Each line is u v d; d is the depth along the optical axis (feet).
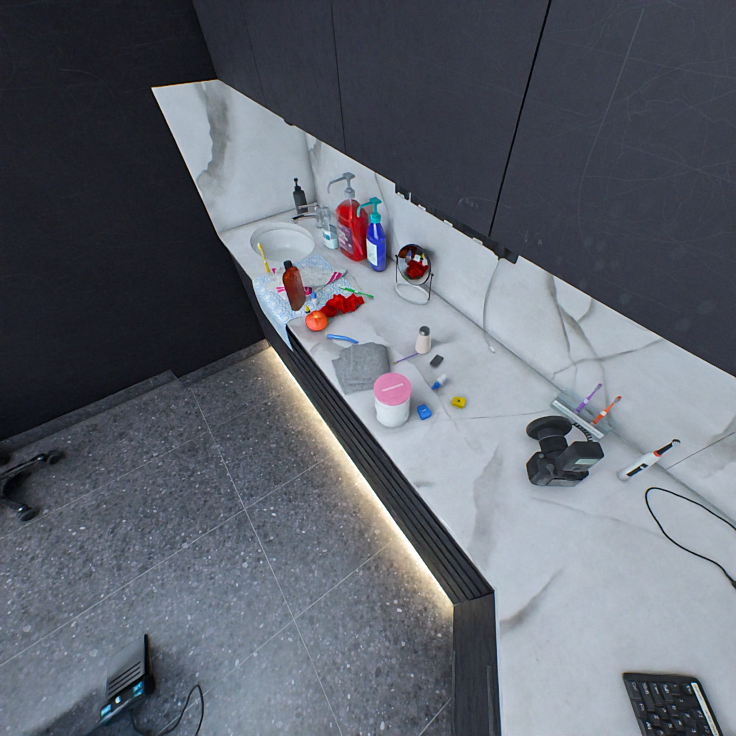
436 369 3.974
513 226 1.929
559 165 1.572
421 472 3.194
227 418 7.146
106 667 4.713
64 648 4.850
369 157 2.719
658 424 3.017
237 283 6.806
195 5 4.126
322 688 4.533
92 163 4.517
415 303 4.713
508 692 2.253
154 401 7.429
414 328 4.404
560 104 1.458
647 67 1.203
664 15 1.124
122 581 5.320
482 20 1.562
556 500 3.019
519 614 2.506
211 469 6.441
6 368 5.782
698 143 1.186
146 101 4.443
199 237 5.830
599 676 2.305
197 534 5.722
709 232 1.267
